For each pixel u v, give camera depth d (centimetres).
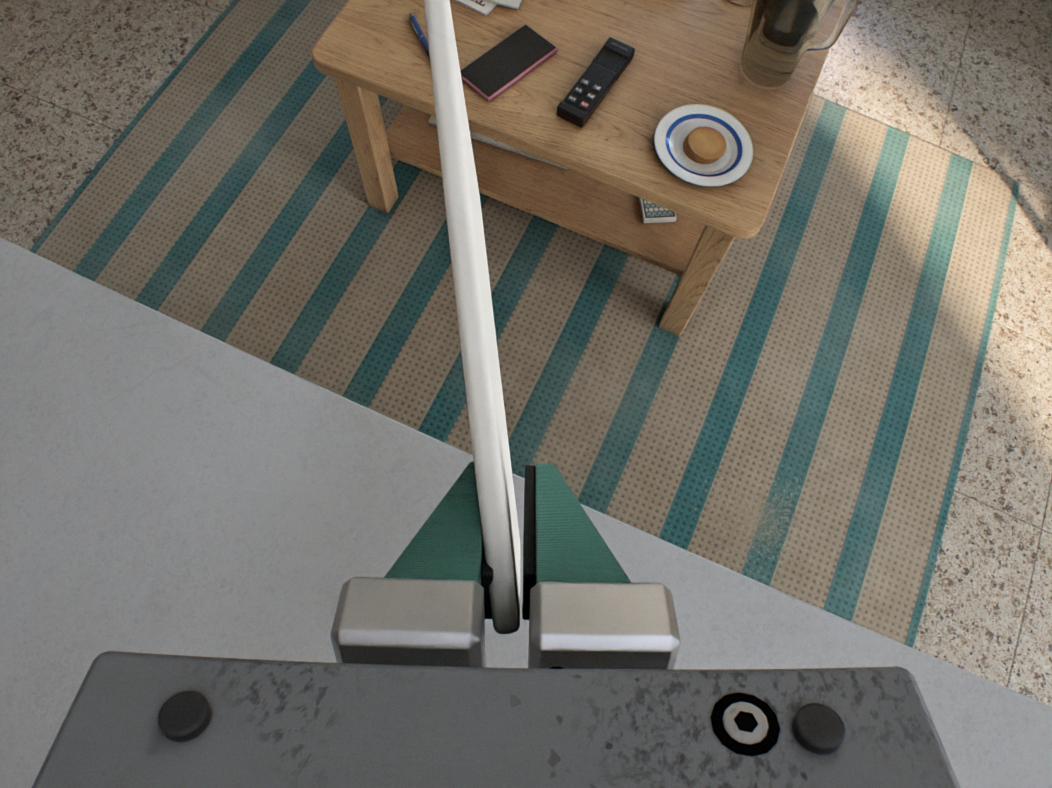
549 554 11.7
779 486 136.0
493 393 12.7
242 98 161.8
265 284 145.9
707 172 107.0
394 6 116.7
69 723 8.3
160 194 152.2
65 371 54.4
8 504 50.7
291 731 8.4
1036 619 129.4
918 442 140.2
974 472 139.0
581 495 133.9
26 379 54.0
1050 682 125.5
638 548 51.8
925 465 138.6
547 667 10.2
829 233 155.9
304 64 165.9
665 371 143.1
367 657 10.1
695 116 109.8
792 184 159.9
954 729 48.2
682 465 136.7
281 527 51.1
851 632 50.3
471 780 8.0
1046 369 147.5
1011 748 47.8
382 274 147.7
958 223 158.6
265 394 54.5
